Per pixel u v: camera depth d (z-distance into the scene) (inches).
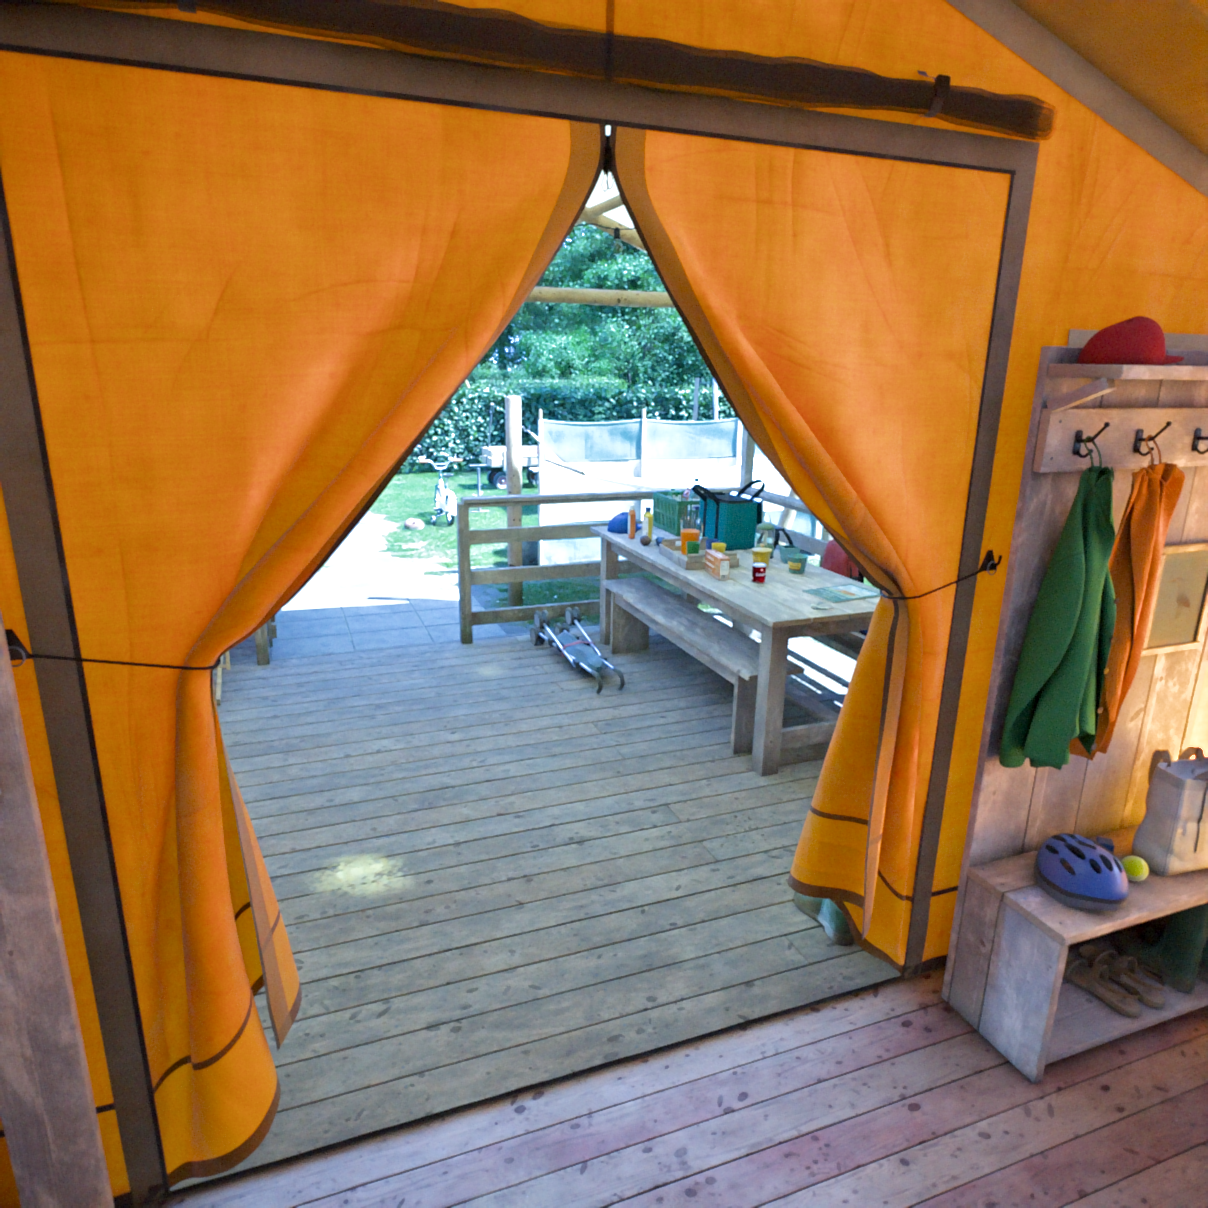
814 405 75.71
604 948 106.00
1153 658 94.69
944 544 85.19
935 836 96.88
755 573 162.24
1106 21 70.77
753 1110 83.37
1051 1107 84.31
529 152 61.82
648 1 62.02
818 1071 88.13
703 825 134.53
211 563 59.39
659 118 64.30
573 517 288.33
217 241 56.23
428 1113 82.40
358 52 56.10
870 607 148.14
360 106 57.06
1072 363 79.03
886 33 69.16
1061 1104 84.68
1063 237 81.01
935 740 92.70
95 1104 69.08
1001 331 81.24
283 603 64.58
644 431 286.68
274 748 158.28
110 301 54.97
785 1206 73.94
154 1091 71.03
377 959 103.34
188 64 52.99
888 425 78.40
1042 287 81.69
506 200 62.38
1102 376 72.99
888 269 74.96
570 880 119.73
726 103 65.85
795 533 215.22
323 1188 74.80
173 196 54.69
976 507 85.99
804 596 154.27
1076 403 76.17
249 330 57.59
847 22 67.71
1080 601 78.94
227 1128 70.34
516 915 111.98
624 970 102.25
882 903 96.33
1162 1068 89.26
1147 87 77.35
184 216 55.21
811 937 108.73
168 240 55.25
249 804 138.43
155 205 54.46
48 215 52.60
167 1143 72.88
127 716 60.96
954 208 75.80
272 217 56.93
